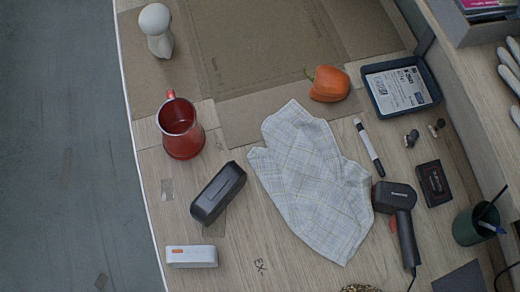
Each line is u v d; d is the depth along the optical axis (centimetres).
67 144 180.2
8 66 196.6
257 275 75.7
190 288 74.3
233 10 98.6
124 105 188.6
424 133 88.0
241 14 98.2
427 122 89.1
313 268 76.5
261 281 75.3
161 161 83.6
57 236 163.6
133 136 85.5
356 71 93.4
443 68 86.7
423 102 90.2
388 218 80.6
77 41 202.7
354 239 77.3
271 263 76.7
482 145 79.1
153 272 160.5
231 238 78.3
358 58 94.4
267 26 96.9
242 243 78.0
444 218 80.7
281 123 84.8
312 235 76.5
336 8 100.1
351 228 77.7
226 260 76.6
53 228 164.8
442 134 88.1
